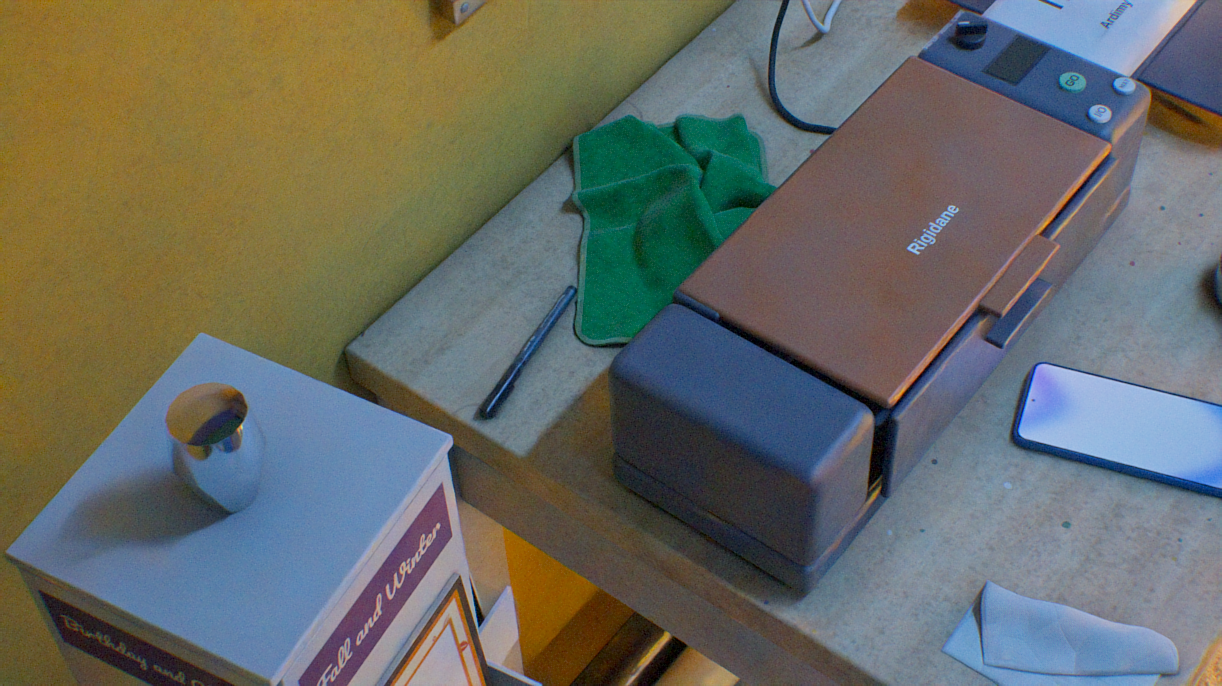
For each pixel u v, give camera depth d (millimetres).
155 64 1076
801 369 1294
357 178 1292
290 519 815
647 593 1368
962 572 1218
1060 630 1169
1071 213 1265
